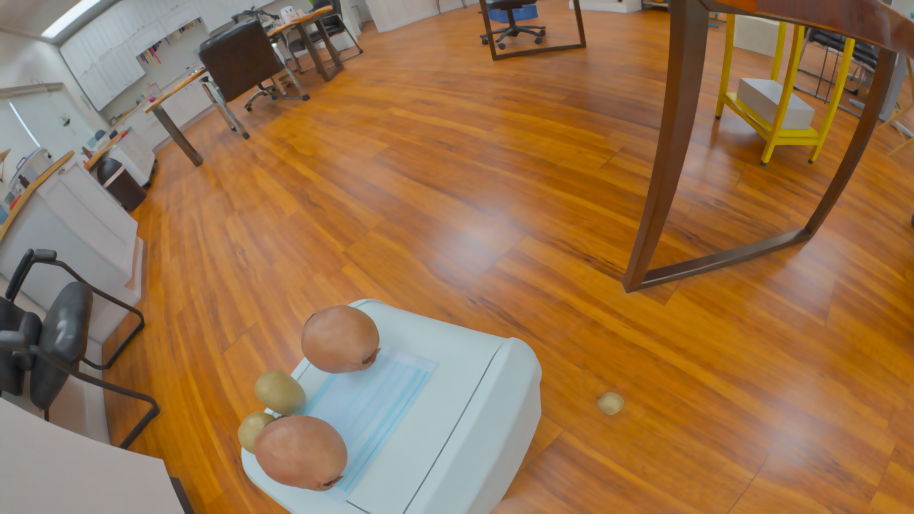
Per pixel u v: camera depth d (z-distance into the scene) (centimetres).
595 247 88.3
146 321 109.8
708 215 86.4
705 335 65.2
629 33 215.6
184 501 52.0
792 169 89.9
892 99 79.8
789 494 33.9
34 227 62.4
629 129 121.0
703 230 83.5
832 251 66.2
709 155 102.9
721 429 50.5
